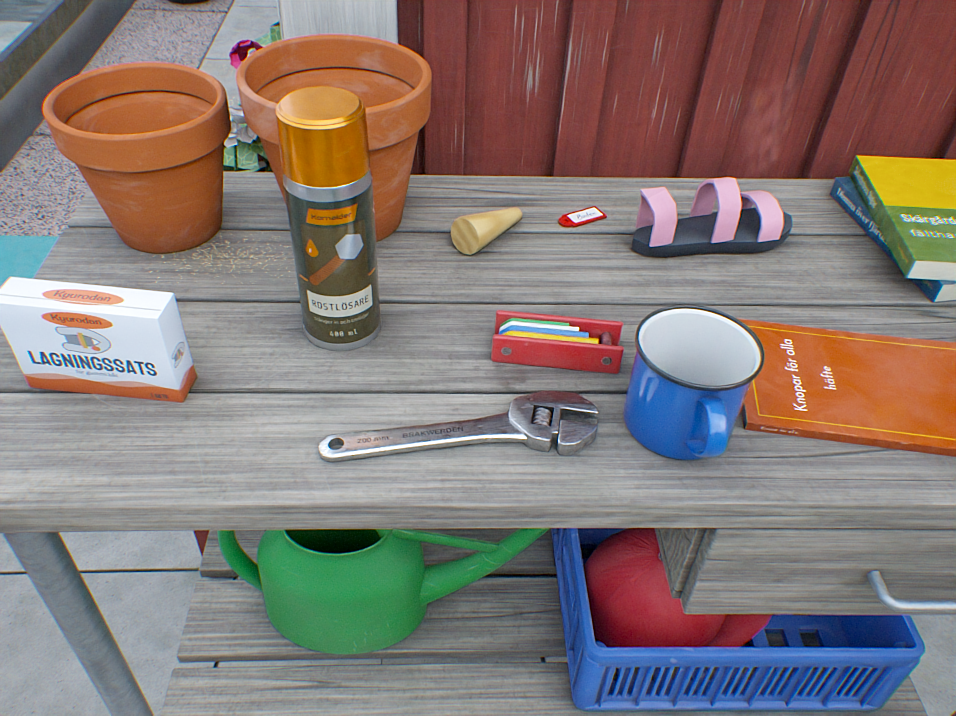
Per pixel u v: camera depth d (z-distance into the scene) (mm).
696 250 777
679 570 658
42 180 2470
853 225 831
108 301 570
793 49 851
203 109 757
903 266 736
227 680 1010
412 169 932
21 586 1457
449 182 871
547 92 874
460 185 867
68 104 719
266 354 659
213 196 747
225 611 1079
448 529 1186
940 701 1357
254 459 577
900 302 738
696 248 775
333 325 646
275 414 610
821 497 568
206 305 703
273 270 744
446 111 870
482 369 654
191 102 764
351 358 658
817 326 708
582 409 603
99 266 739
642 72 862
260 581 1051
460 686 1013
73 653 1367
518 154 923
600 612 1023
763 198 775
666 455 586
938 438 602
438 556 1151
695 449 558
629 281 749
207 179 725
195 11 3557
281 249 769
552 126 901
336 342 658
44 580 643
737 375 596
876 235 805
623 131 907
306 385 634
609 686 955
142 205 707
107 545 1524
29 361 603
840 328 707
